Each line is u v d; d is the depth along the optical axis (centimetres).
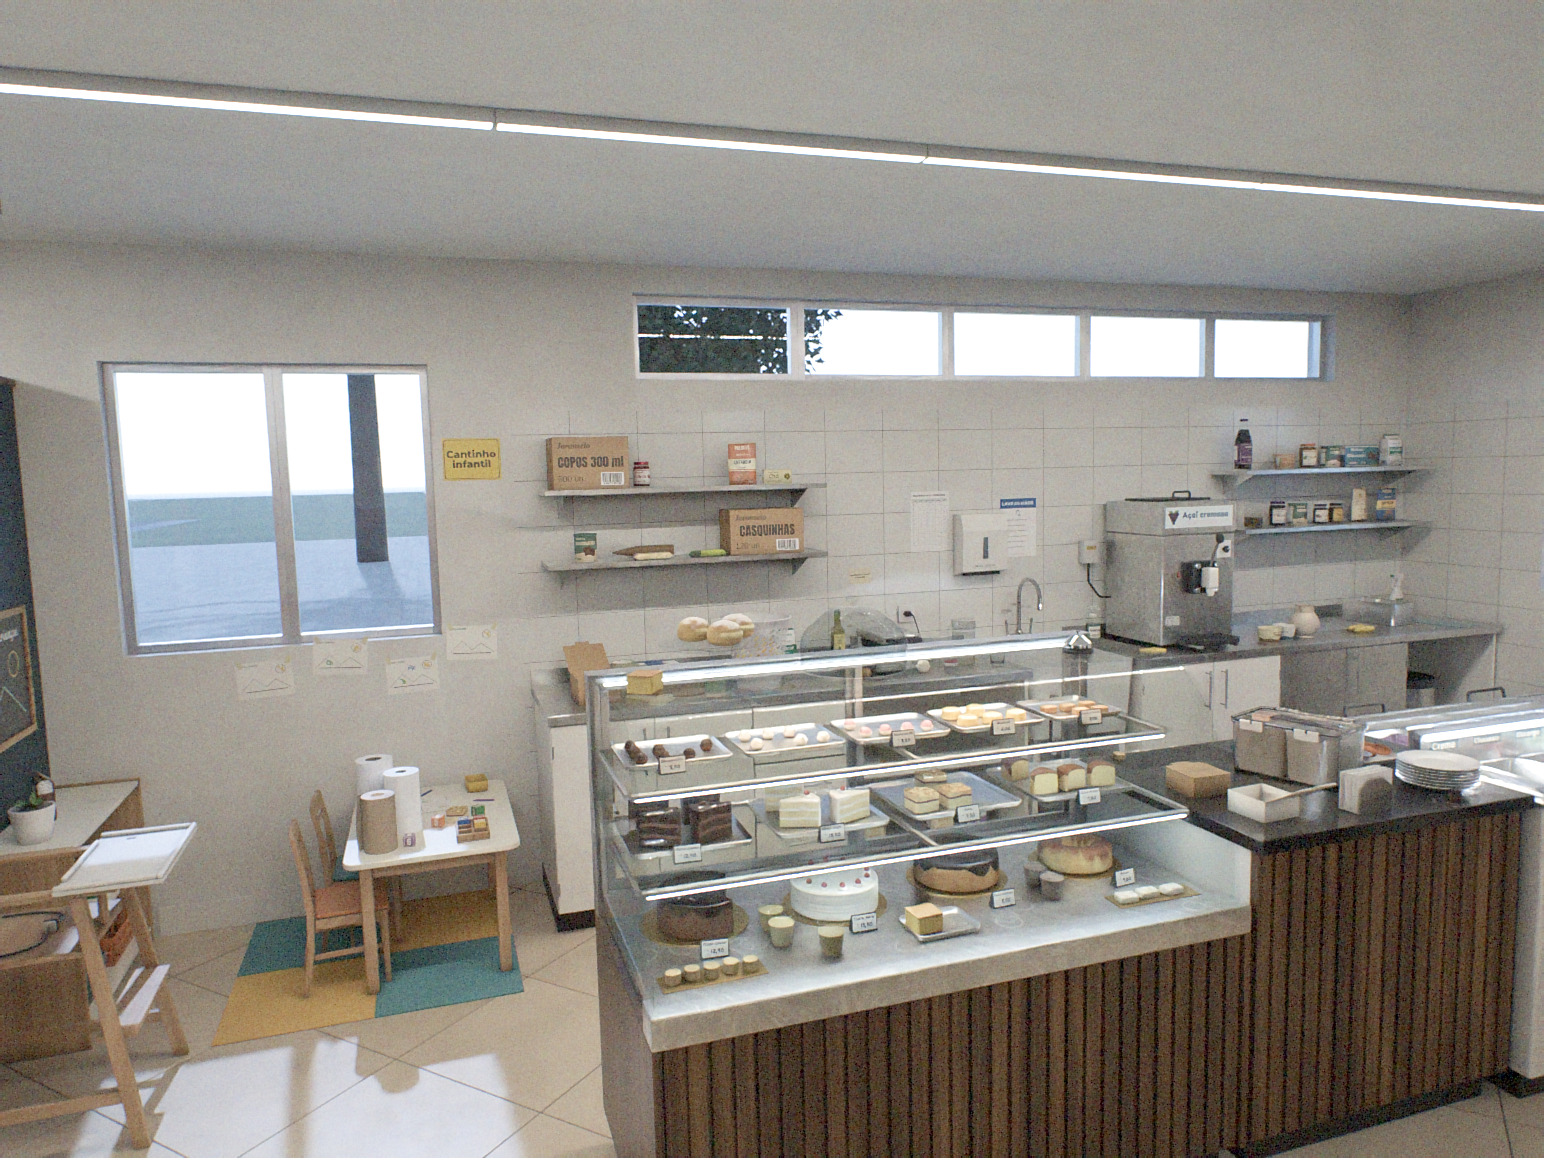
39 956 282.1
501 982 376.4
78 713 406.8
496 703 457.6
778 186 339.0
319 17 207.2
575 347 454.6
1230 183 334.0
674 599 479.0
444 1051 333.0
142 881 284.3
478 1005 361.4
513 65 233.8
